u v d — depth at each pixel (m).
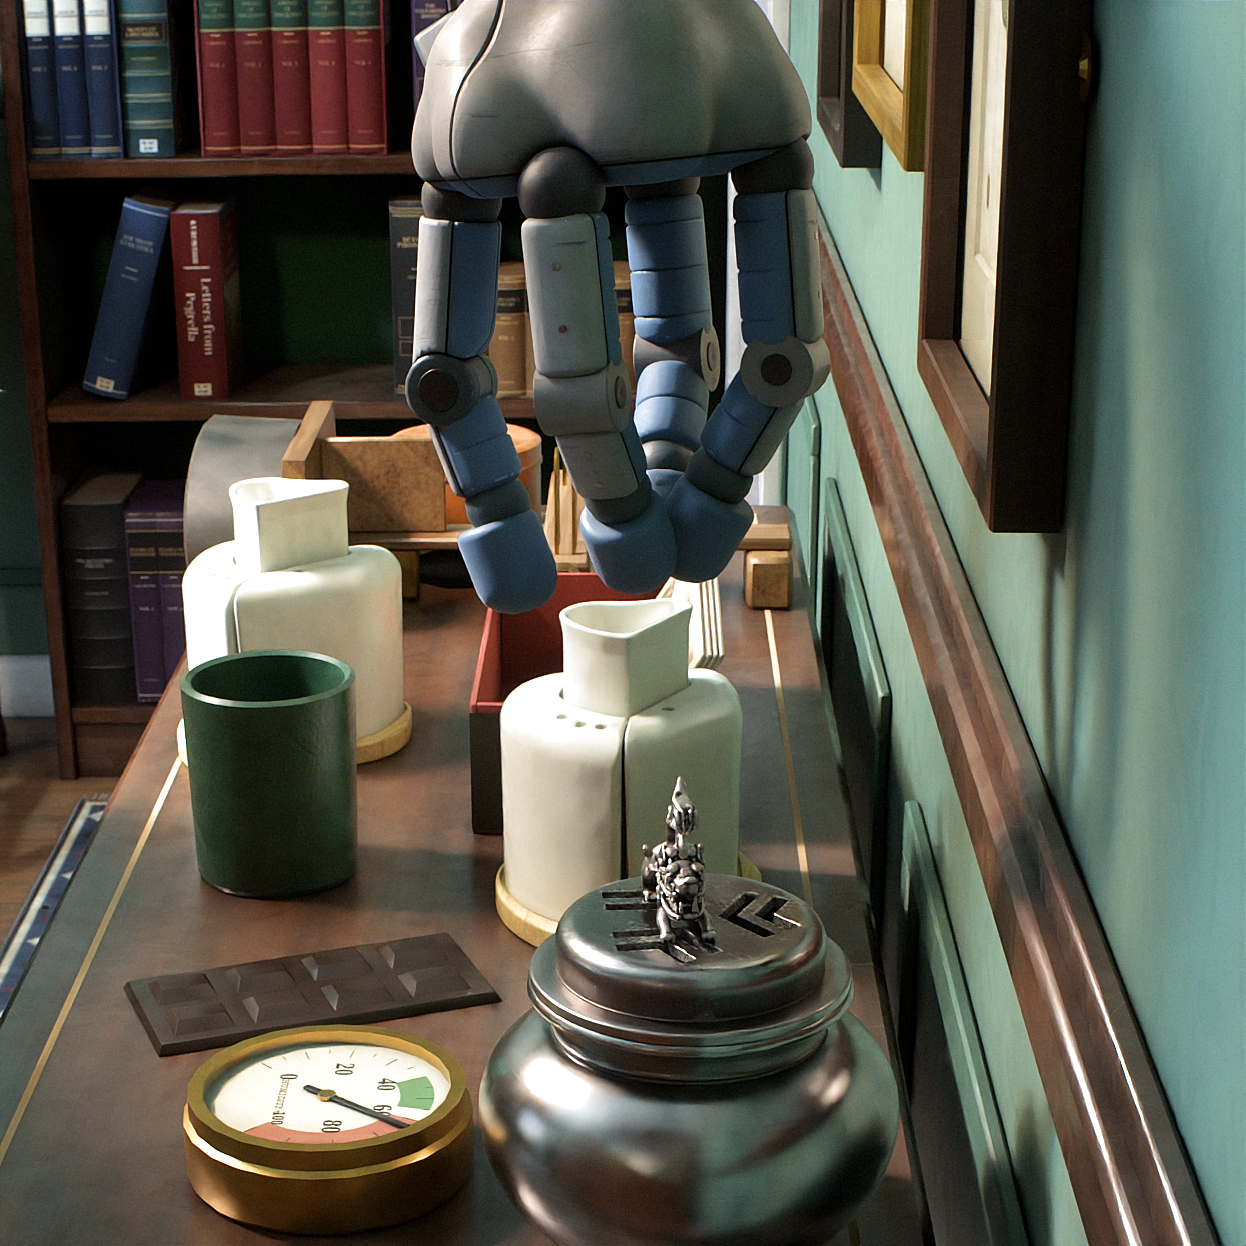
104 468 3.536
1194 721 0.572
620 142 0.679
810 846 1.148
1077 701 0.727
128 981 1.021
